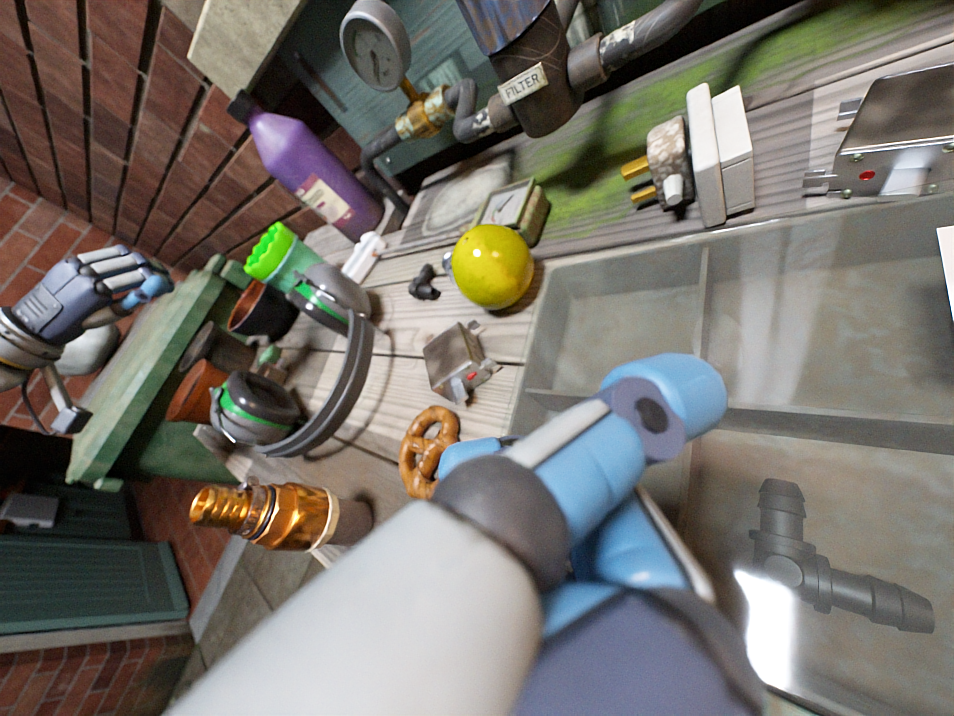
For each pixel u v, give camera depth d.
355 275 0.506
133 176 0.930
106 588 1.967
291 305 0.637
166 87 0.587
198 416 0.511
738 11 0.287
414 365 0.350
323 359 0.486
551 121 0.249
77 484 3.505
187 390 0.564
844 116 0.192
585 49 0.217
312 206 0.540
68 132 0.832
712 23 0.301
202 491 0.217
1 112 0.855
